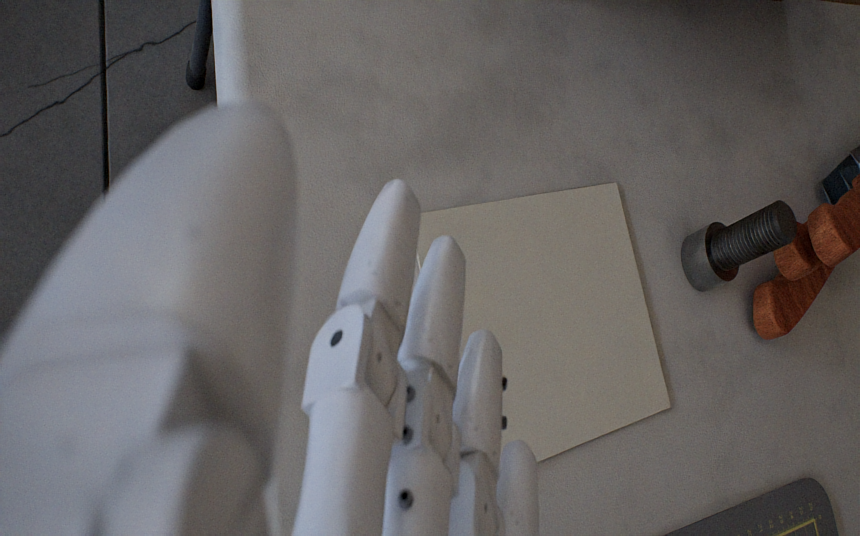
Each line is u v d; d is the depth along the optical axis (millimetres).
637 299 371
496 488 139
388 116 327
